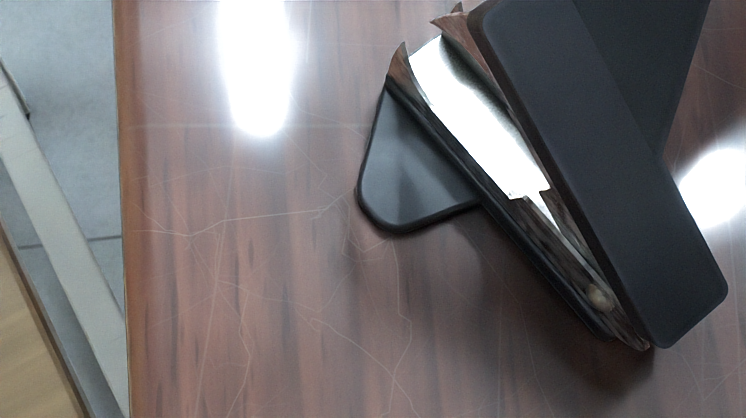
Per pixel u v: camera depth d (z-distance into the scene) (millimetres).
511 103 151
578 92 150
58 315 979
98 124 1049
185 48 197
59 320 977
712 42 198
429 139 188
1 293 338
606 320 172
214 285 180
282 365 175
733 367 176
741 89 195
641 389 175
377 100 193
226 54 196
